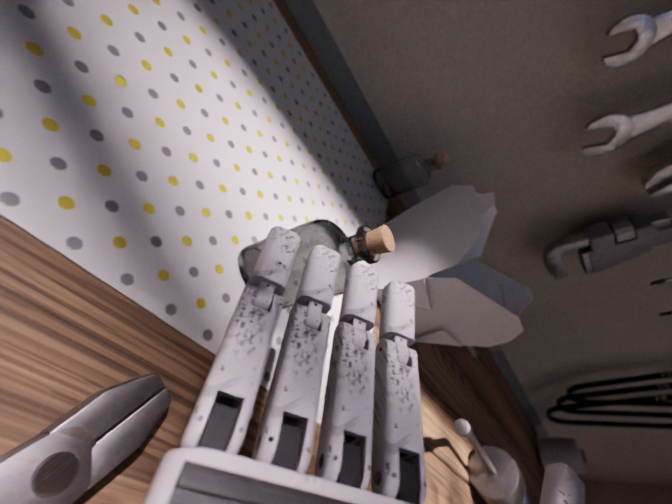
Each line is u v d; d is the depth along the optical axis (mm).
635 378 764
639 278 592
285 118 302
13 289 120
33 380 118
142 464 138
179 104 204
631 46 337
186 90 211
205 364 173
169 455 81
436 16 376
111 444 120
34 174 133
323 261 145
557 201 512
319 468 102
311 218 293
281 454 94
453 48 394
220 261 197
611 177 472
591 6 350
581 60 383
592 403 783
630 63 378
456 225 329
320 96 378
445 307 331
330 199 332
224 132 230
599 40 368
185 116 205
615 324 687
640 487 1297
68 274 134
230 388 97
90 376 131
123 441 123
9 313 117
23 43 143
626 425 818
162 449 146
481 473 441
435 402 423
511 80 408
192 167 199
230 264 203
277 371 112
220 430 91
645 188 432
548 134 445
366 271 153
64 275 133
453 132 464
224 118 234
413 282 319
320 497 82
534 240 571
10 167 127
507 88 415
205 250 191
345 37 405
